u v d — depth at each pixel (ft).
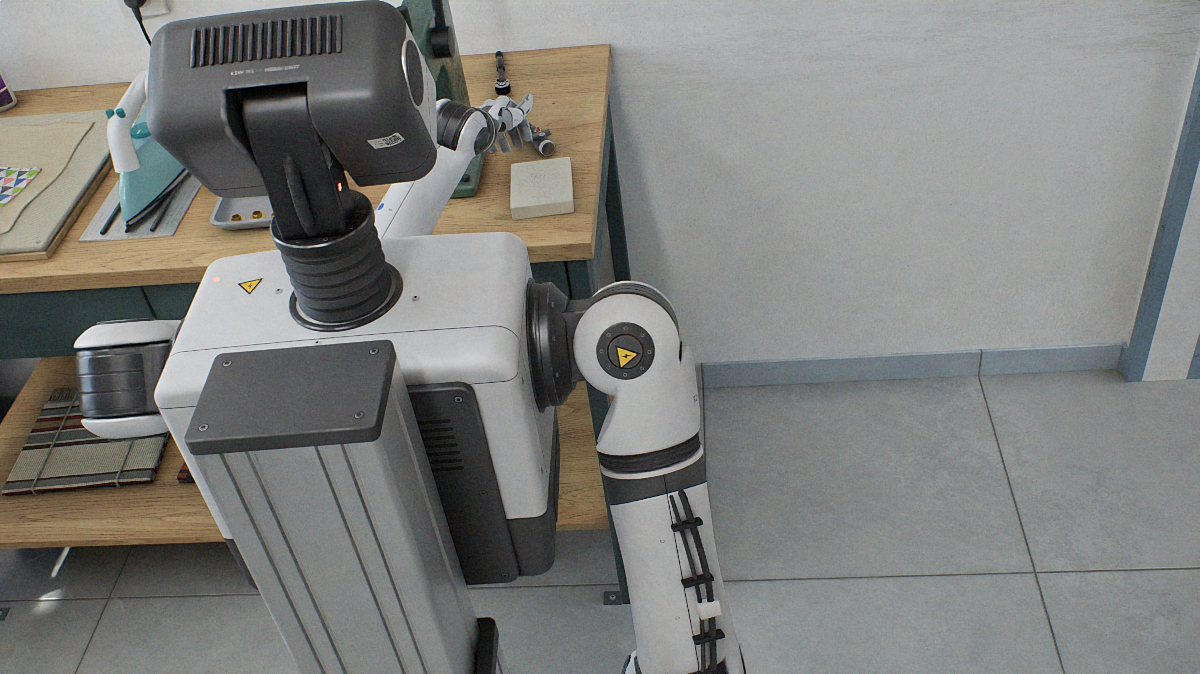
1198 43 6.602
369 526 2.732
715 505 7.656
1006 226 7.488
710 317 8.112
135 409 3.303
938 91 6.883
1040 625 6.703
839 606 6.953
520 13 6.691
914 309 7.974
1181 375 8.028
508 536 3.275
